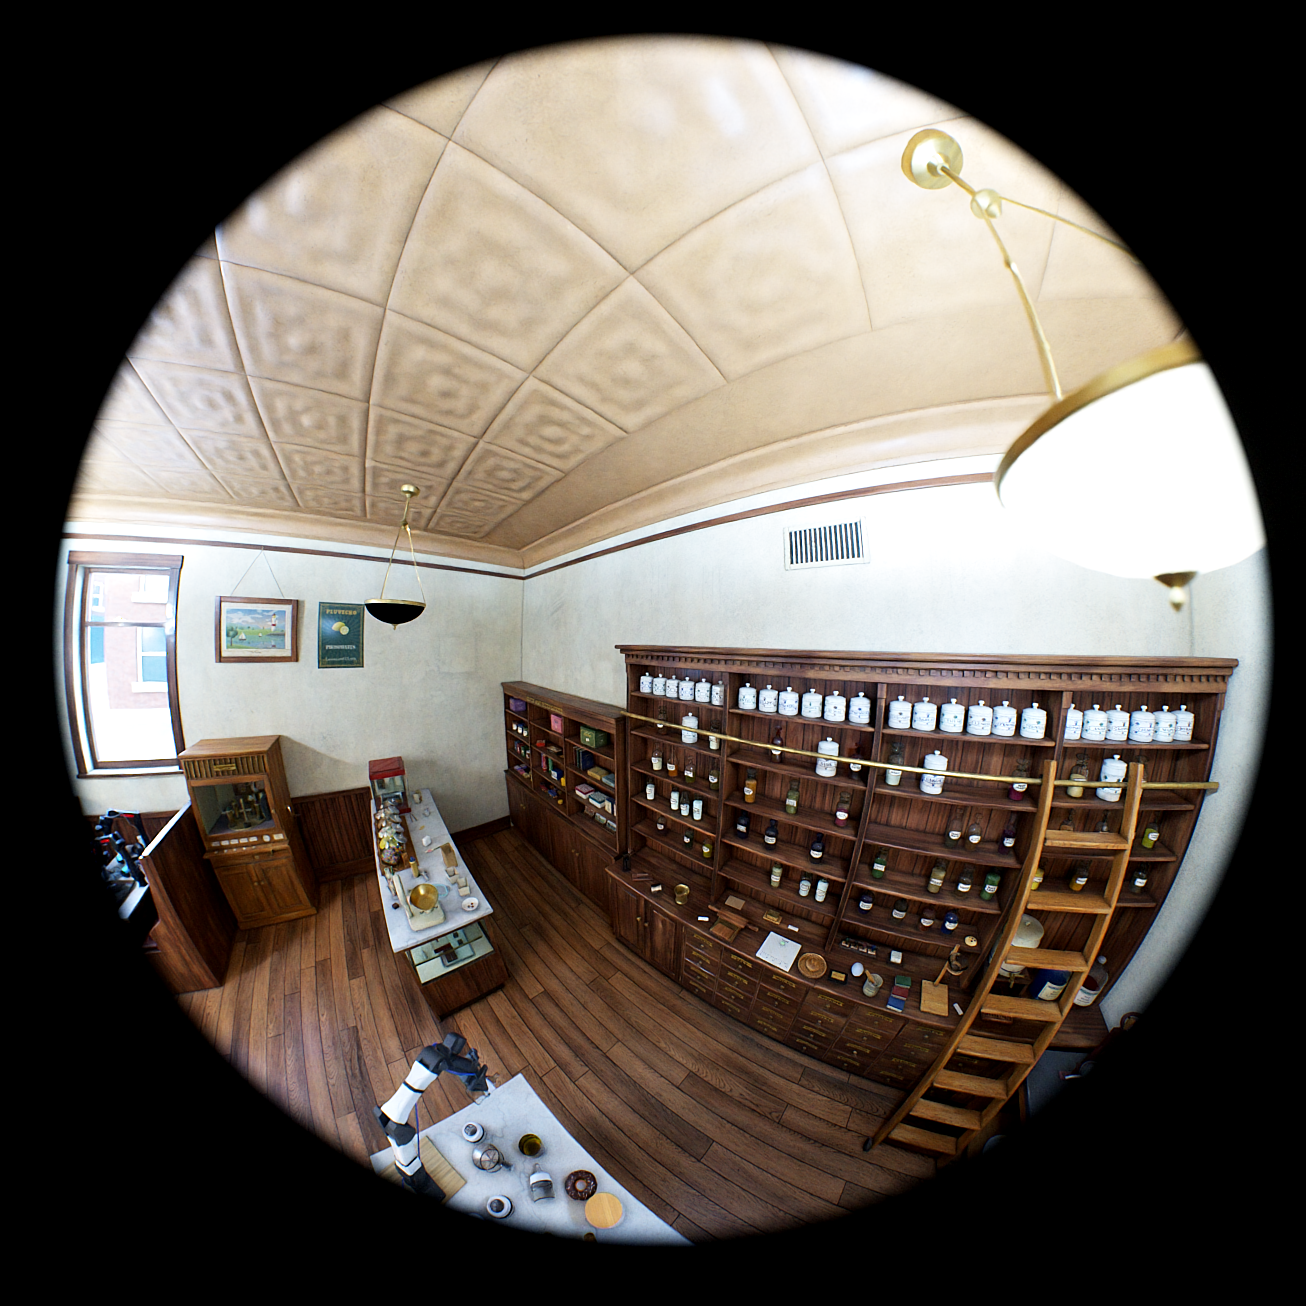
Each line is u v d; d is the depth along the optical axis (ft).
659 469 5.893
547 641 10.798
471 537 9.574
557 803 9.155
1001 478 0.783
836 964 3.311
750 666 4.908
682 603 6.822
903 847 3.240
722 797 5.230
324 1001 2.132
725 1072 2.746
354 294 1.264
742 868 5.278
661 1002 4.498
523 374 3.113
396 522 7.333
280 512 4.873
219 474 2.531
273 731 5.114
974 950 2.143
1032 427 0.511
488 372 2.968
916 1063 1.579
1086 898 1.091
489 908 4.532
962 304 1.380
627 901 5.950
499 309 2.071
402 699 8.515
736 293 2.055
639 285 2.006
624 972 5.323
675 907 5.129
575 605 9.612
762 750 5.405
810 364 2.892
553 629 10.518
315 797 5.822
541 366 3.020
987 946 2.015
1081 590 2.189
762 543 5.579
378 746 7.743
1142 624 1.513
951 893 2.780
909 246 1.078
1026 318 1.129
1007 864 2.217
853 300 1.834
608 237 1.455
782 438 4.580
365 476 4.702
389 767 7.034
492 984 4.142
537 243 1.426
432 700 9.353
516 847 10.094
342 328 1.562
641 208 1.206
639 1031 3.737
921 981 2.458
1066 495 0.510
